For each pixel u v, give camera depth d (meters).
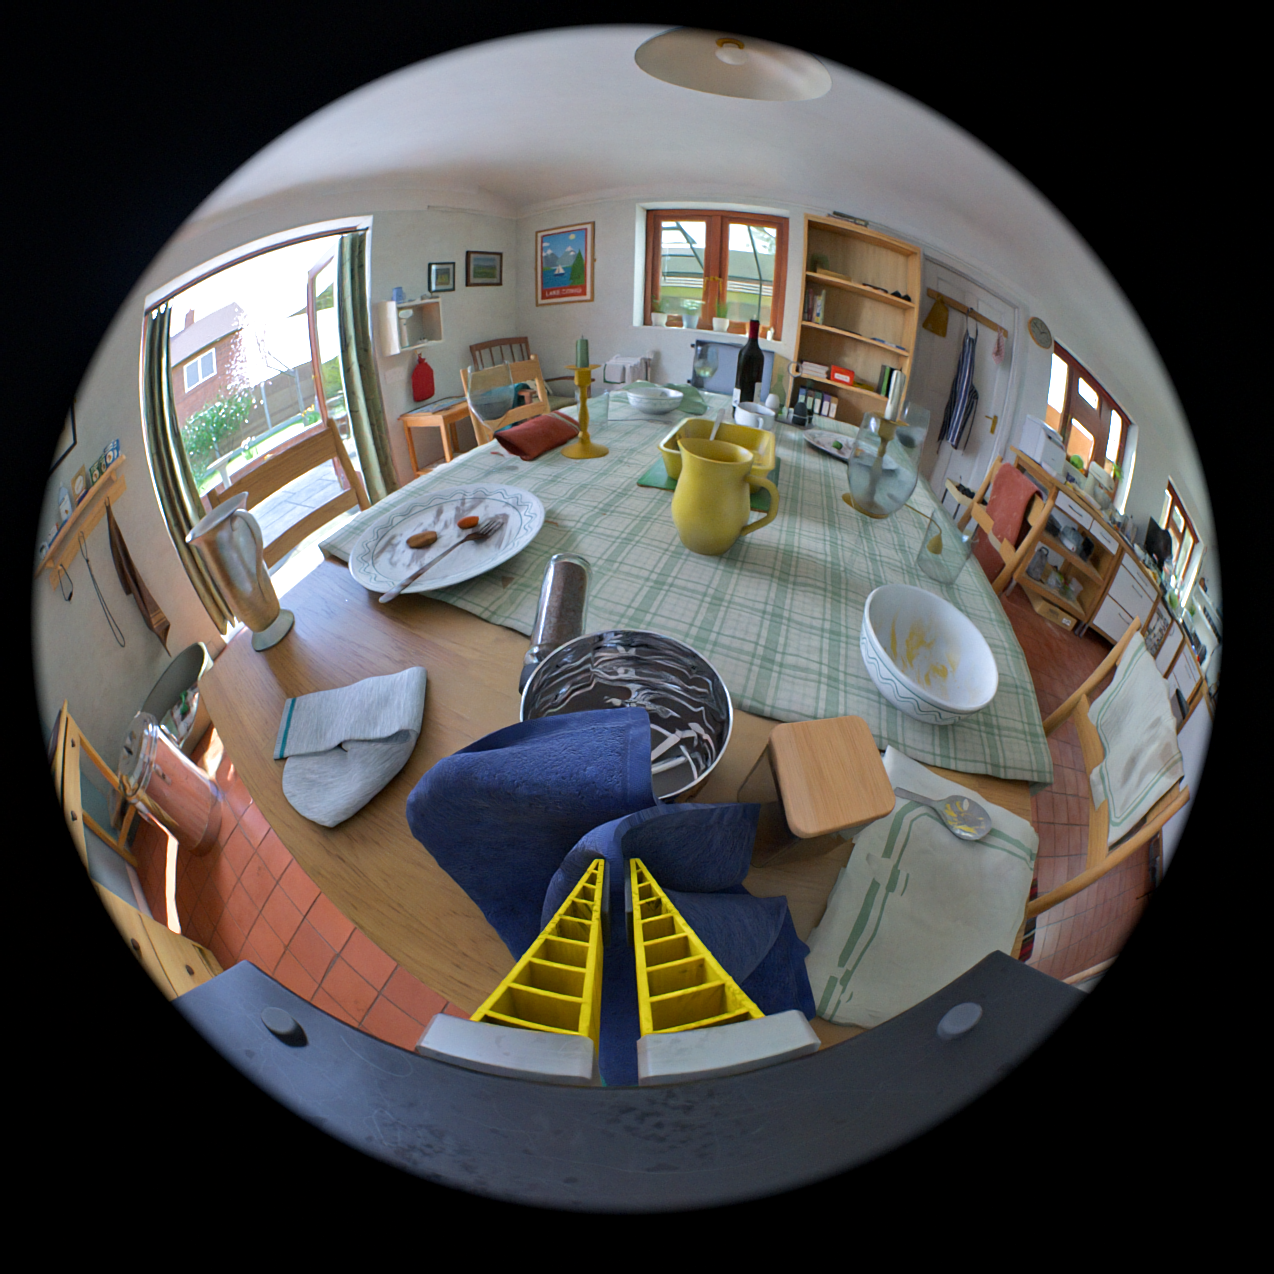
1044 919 0.356
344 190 0.561
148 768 0.363
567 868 0.122
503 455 0.692
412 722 0.255
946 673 0.292
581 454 0.677
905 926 0.146
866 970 0.132
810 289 1.524
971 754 0.236
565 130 0.704
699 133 0.717
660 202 1.528
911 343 1.402
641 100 0.402
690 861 0.153
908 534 0.524
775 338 2.127
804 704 0.290
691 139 0.806
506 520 0.488
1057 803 0.695
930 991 0.100
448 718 0.279
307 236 0.704
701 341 2.183
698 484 0.385
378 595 0.388
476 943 0.160
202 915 0.329
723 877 0.166
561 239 1.911
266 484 0.537
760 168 0.996
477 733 0.271
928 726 0.267
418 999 0.492
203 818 0.569
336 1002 0.391
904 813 0.208
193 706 0.886
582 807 0.135
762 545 0.461
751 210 1.445
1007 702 0.266
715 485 0.378
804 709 0.287
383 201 0.871
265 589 0.296
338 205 0.636
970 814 0.194
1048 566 1.604
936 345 1.494
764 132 0.562
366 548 0.429
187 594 0.976
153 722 0.474
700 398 1.102
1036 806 0.735
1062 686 1.130
